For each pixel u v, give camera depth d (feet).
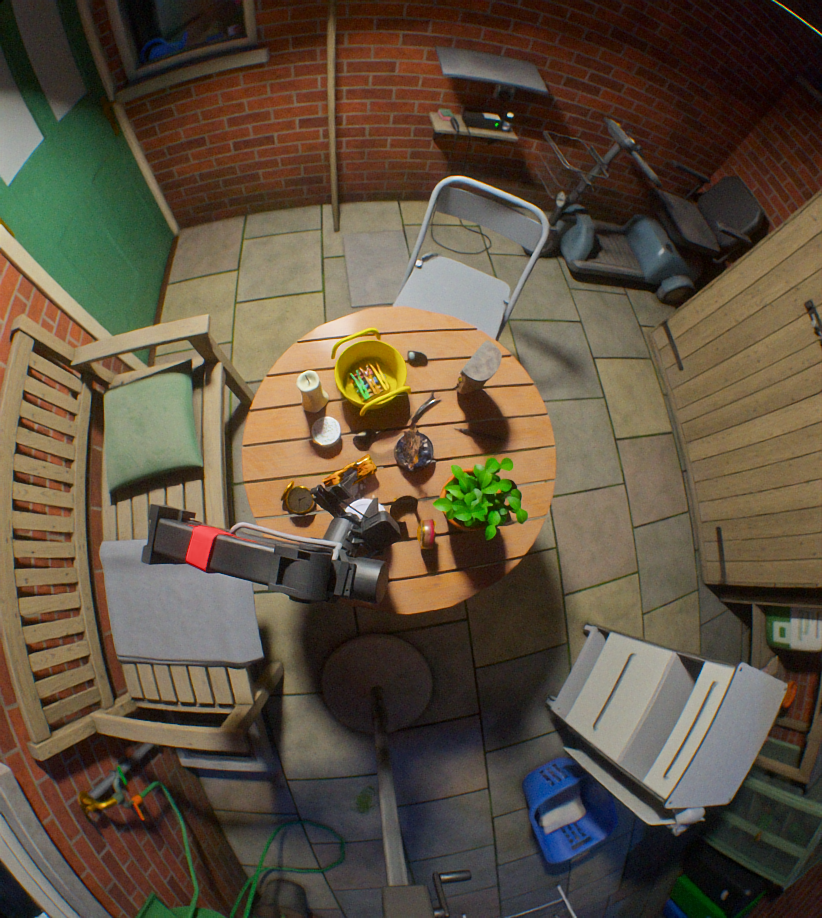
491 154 5.082
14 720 1.192
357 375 2.612
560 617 4.814
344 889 3.284
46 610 1.978
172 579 3.002
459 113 4.198
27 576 1.857
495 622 4.697
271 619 4.342
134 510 3.090
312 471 2.494
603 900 3.381
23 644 1.572
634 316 6.199
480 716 4.382
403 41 2.837
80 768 1.650
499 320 3.957
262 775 3.767
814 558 2.972
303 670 4.247
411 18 2.457
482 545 2.534
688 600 5.123
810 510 3.079
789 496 3.458
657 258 5.416
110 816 1.608
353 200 5.886
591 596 4.935
